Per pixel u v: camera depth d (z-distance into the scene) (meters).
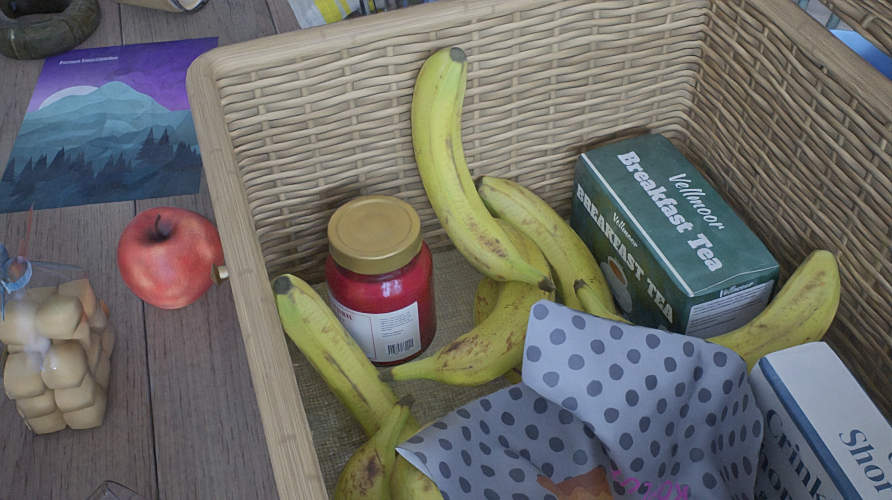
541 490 0.441
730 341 0.487
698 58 0.582
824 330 0.483
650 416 0.459
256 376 0.328
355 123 0.535
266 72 0.492
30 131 0.789
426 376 0.503
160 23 0.910
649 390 0.458
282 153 0.532
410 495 0.406
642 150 0.582
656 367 0.463
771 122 0.523
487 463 0.448
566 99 0.576
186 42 0.882
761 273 0.504
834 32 0.680
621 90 0.586
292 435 0.306
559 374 0.447
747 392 0.445
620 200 0.550
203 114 0.439
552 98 0.572
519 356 0.506
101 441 0.559
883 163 0.442
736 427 0.450
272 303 0.355
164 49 0.874
